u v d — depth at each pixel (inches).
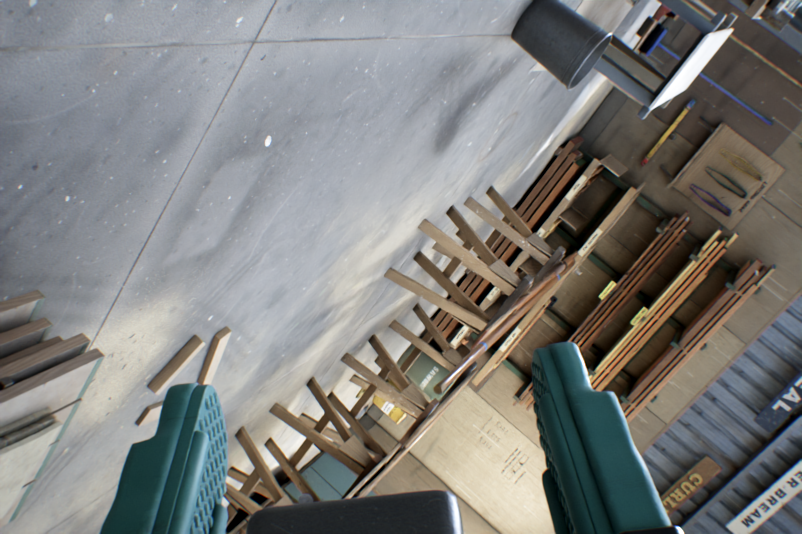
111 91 74.26
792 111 299.65
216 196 106.18
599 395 7.91
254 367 178.22
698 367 332.13
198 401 8.54
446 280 230.13
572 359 8.47
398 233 200.76
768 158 305.32
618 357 333.80
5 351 75.27
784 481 331.05
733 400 338.50
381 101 130.51
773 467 338.00
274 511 5.24
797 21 307.92
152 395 138.11
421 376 358.27
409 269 242.85
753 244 314.35
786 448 334.44
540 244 244.37
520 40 161.88
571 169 317.03
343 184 143.11
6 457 69.08
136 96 77.80
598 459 7.16
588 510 6.73
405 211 191.45
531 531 376.74
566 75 158.87
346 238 167.41
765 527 344.46
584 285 342.98
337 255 170.63
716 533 353.15
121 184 86.12
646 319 326.26
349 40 106.44
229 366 162.63
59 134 72.50
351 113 123.85
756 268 298.06
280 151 112.61
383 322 268.58
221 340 142.98
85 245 88.61
